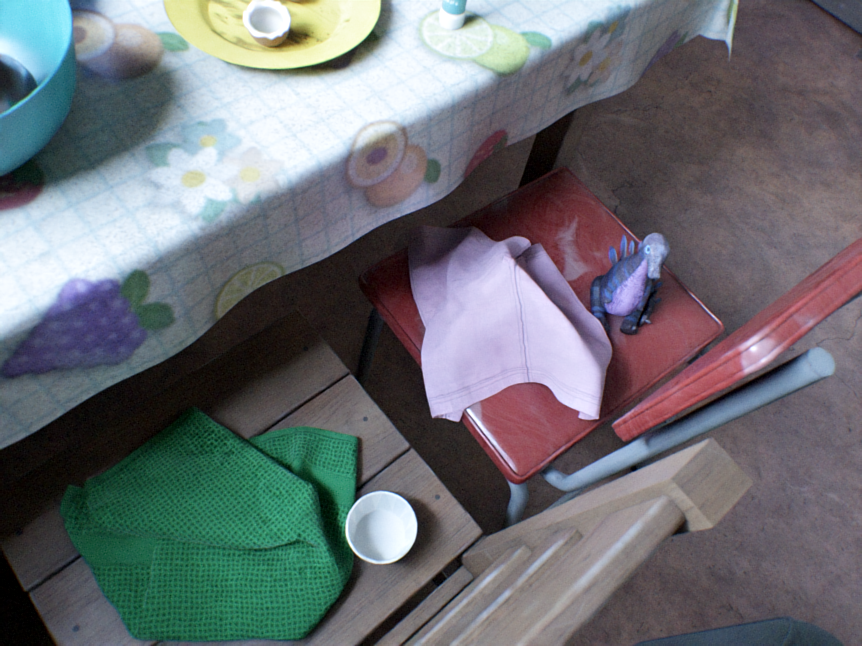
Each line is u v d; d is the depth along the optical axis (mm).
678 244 1553
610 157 1667
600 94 803
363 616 668
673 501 328
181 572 653
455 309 794
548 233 944
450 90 610
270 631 636
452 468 1222
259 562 667
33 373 496
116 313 504
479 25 661
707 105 1808
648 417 509
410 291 868
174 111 557
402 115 587
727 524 1232
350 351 1315
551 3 693
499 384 810
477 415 796
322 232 619
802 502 1270
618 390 833
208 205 514
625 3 709
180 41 599
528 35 662
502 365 805
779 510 1257
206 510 671
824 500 1278
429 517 725
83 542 661
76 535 667
